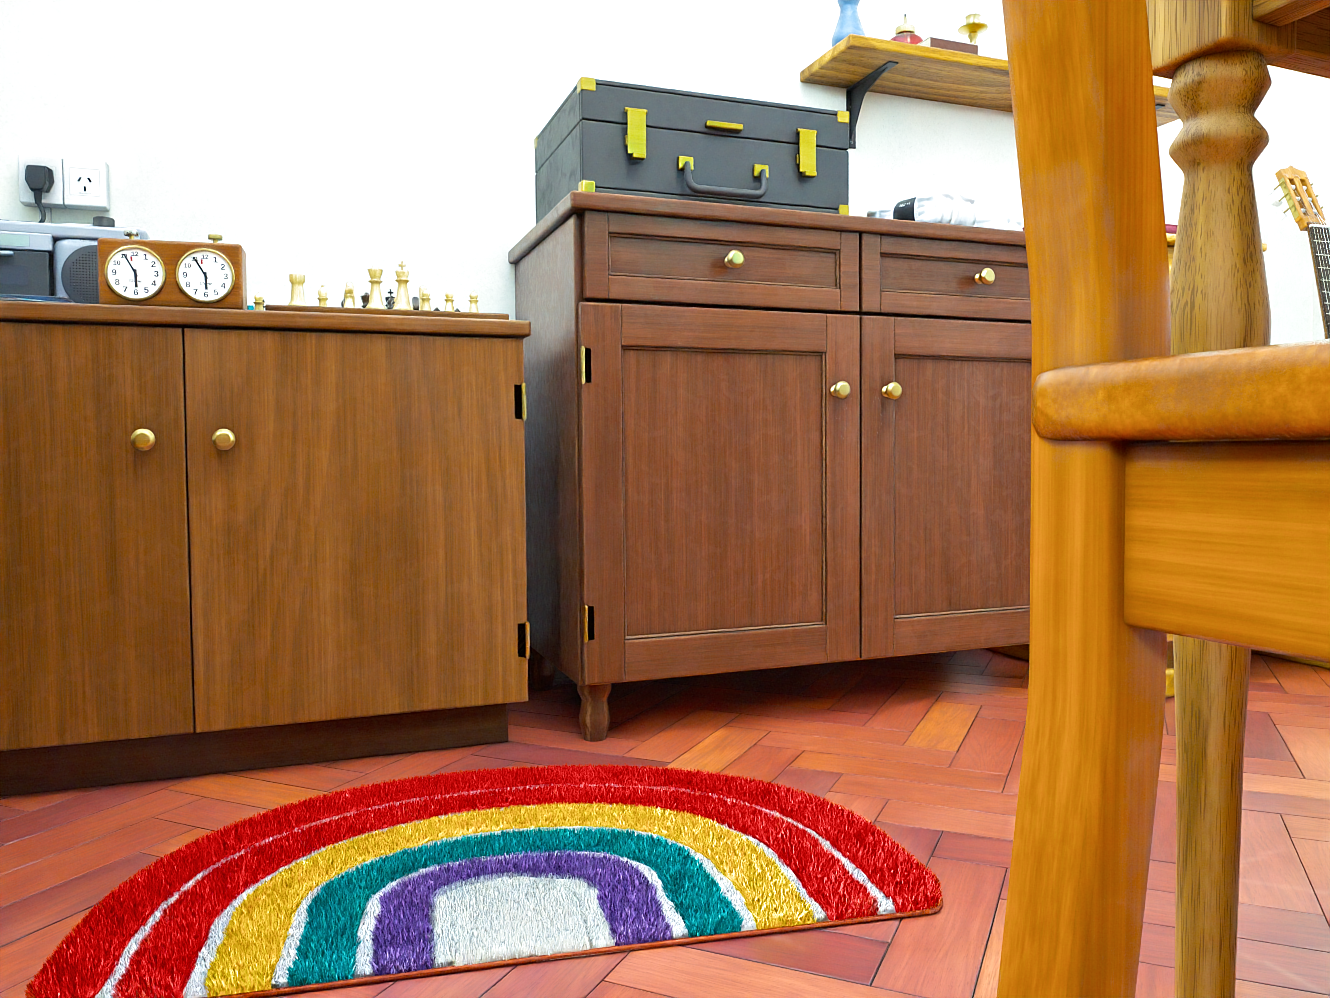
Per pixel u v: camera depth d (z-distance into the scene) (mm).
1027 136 293
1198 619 261
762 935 882
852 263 1564
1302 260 2536
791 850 1032
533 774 1284
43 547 1212
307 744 1380
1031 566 305
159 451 1254
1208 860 480
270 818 1118
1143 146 279
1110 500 280
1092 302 281
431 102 1751
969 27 2044
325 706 1337
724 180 1501
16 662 1206
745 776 1317
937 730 1526
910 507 1629
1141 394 260
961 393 1657
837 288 1561
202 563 1277
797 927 888
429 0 1743
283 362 1303
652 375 1461
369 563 1351
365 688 1355
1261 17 446
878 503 1597
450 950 833
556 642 1572
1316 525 232
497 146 1795
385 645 1362
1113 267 276
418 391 1366
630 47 1877
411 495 1368
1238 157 463
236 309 1276
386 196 1730
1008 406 1692
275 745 1365
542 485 1637
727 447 1508
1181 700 487
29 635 1210
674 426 1476
